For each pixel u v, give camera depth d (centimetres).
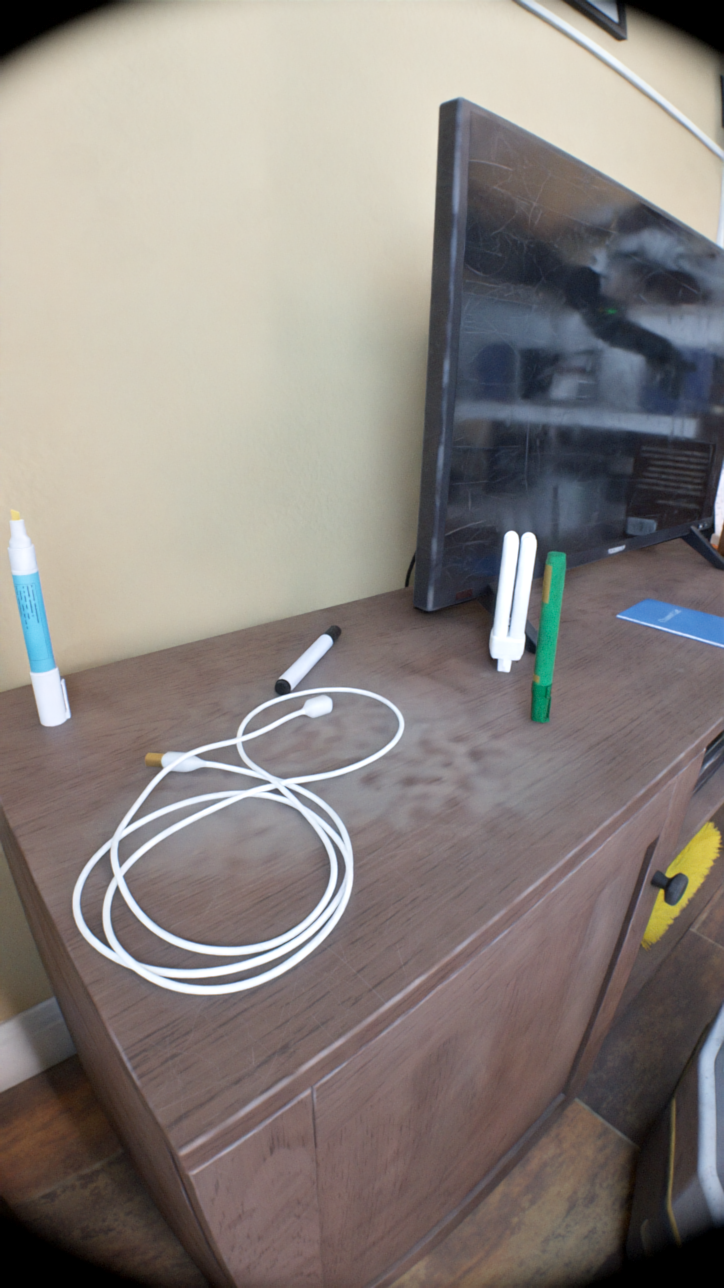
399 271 71.9
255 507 69.3
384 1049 26.0
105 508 58.1
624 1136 65.8
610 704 50.5
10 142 42.0
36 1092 68.4
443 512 54.0
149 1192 53.8
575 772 41.2
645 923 54.8
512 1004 38.1
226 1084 21.2
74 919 28.2
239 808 36.7
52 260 47.7
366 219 66.5
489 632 65.1
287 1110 22.3
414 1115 33.7
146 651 65.9
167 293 55.2
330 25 54.9
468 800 38.1
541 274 52.7
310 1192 26.6
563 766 41.8
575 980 47.0
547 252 52.3
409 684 53.0
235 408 63.8
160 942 27.3
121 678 52.6
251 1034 23.3
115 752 41.9
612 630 66.7
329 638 59.0
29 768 39.6
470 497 55.8
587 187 53.2
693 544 95.5
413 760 42.1
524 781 40.1
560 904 35.3
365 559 83.5
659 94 93.5
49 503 54.4
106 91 44.9
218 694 50.4
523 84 74.5
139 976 25.5
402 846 34.0
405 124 65.2
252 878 31.4
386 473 81.1
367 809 37.0
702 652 61.5
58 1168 59.8
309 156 59.3
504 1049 40.8
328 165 61.1
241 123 53.6
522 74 73.7
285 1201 25.2
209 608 69.5
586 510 70.8
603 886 40.3
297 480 72.0
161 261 53.7
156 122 48.7
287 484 71.2
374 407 76.2
